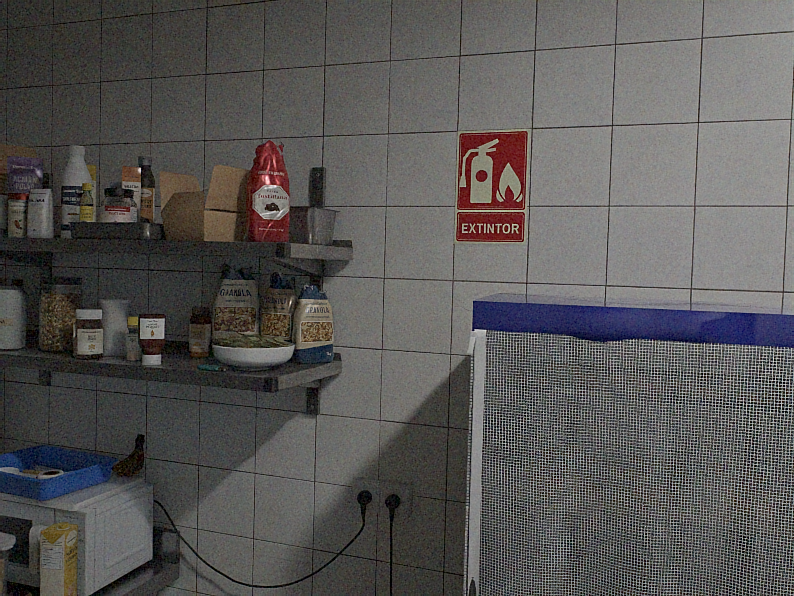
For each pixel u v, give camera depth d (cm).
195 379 183.1
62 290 248.0
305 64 214.8
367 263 209.8
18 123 252.6
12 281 212.4
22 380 255.1
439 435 203.8
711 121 178.2
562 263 191.1
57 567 194.4
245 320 210.1
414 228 204.7
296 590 220.5
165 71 231.5
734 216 176.9
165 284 233.6
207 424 229.6
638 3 183.1
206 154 227.1
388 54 206.0
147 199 221.1
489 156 196.7
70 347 212.6
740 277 176.8
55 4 245.7
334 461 215.0
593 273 188.5
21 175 220.8
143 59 234.2
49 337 210.1
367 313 210.2
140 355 199.9
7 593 208.3
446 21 200.0
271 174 184.8
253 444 224.2
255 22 220.1
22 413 255.5
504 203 195.7
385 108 206.7
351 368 212.4
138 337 190.7
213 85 225.7
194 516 232.2
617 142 185.7
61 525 196.3
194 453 231.6
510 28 194.1
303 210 194.7
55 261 248.7
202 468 230.7
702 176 179.1
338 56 211.1
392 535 209.4
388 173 206.9
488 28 196.1
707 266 179.3
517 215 194.6
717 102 177.6
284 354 185.3
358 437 212.2
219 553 229.4
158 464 236.4
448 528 203.6
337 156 212.1
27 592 209.3
